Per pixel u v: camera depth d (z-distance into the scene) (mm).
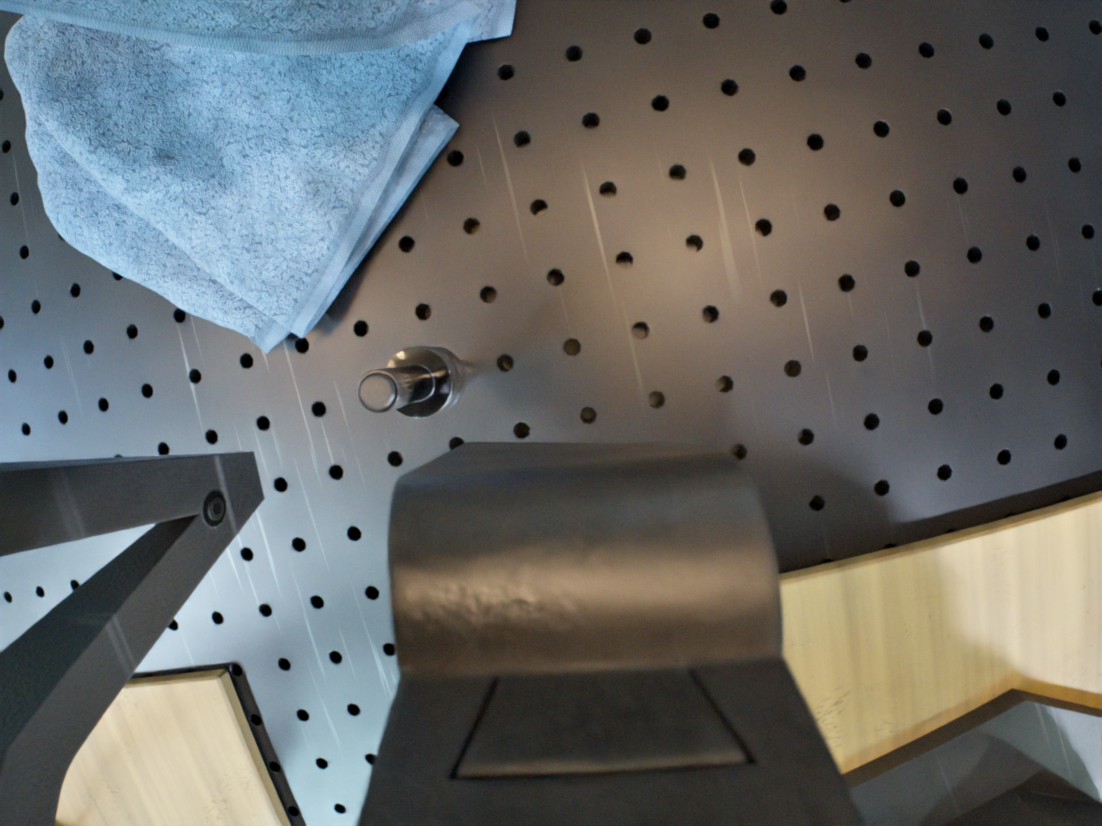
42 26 163
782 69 188
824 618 202
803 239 195
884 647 202
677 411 206
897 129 187
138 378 224
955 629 198
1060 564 191
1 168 219
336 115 188
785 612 203
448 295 208
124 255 198
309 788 242
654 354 204
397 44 147
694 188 196
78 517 66
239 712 236
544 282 205
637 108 194
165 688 233
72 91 169
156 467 80
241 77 183
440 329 210
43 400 230
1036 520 191
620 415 208
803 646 204
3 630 250
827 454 203
